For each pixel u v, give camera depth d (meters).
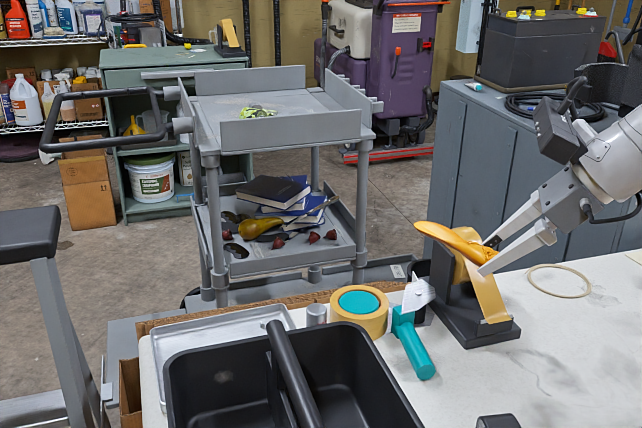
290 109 1.672
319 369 0.893
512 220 0.738
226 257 1.601
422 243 2.813
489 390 0.911
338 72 3.836
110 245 2.775
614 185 0.622
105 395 1.221
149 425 0.845
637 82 1.466
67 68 3.913
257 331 1.031
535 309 1.100
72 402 1.023
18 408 1.042
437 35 4.668
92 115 3.716
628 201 1.318
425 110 3.591
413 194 3.310
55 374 1.996
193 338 1.013
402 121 3.677
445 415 0.865
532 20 1.837
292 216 1.704
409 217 3.056
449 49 4.752
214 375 0.842
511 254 0.690
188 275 2.548
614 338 1.027
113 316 2.285
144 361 0.966
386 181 3.471
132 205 2.977
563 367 0.959
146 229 2.919
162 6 3.535
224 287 1.541
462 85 2.003
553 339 1.023
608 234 1.388
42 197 3.241
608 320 1.072
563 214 0.656
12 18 3.381
